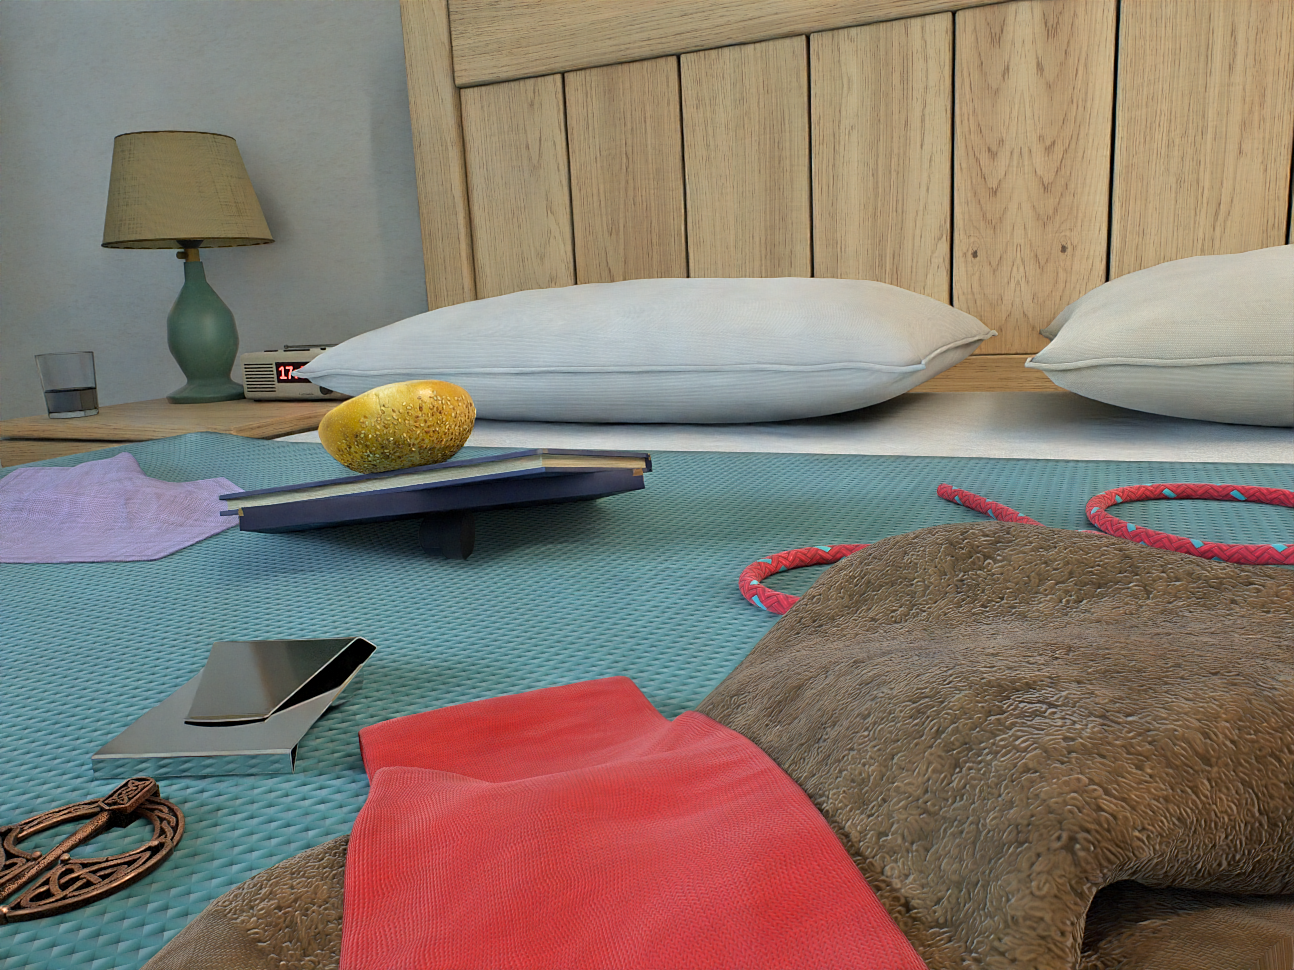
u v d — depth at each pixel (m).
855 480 0.628
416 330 1.012
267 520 0.456
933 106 1.189
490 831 0.178
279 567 0.496
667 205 1.351
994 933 0.121
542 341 0.938
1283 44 1.038
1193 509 0.513
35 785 0.278
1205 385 0.707
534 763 0.265
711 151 1.311
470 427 0.489
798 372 0.821
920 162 1.207
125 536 0.578
